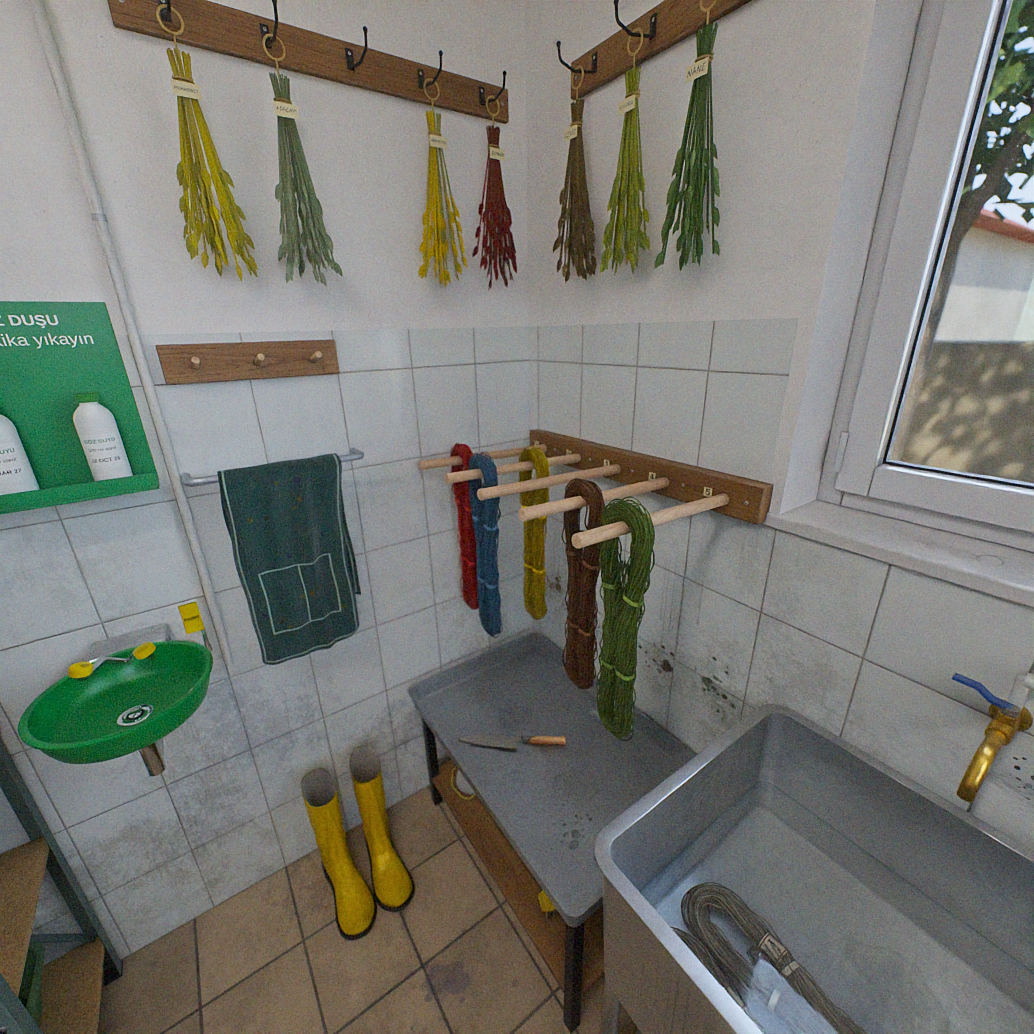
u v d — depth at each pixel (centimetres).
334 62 101.6
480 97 120.2
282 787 145.8
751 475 100.4
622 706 97.2
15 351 88.0
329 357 117.3
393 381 129.8
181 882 136.0
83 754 82.0
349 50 102.4
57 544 99.4
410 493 142.3
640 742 141.5
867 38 70.5
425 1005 121.9
